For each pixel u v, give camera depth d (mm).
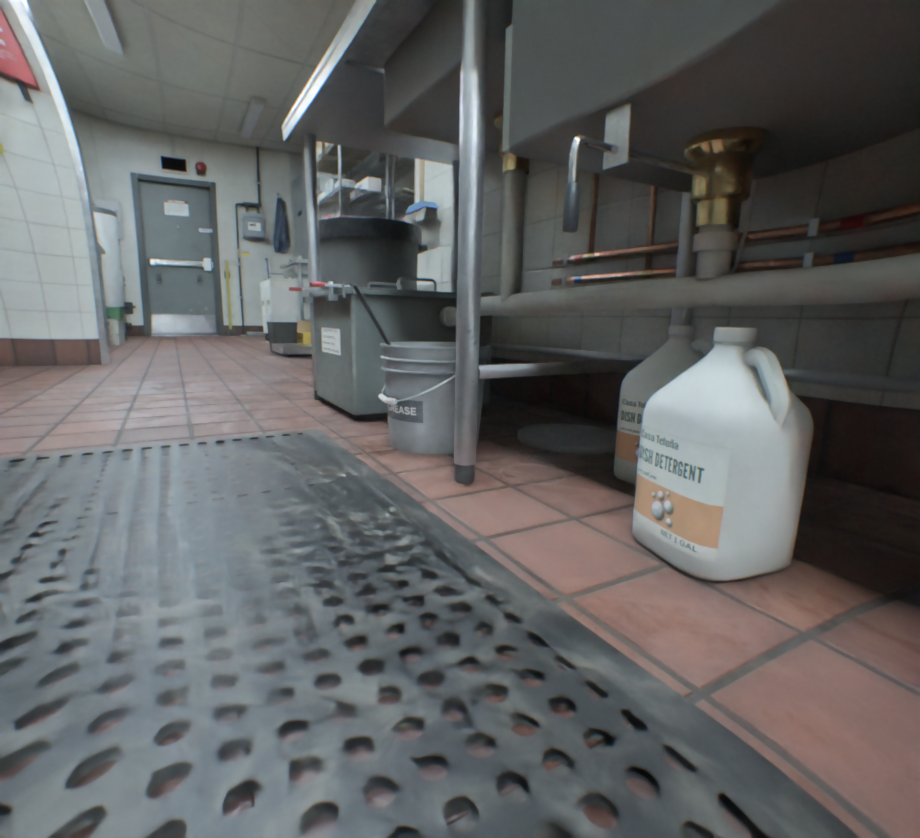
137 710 352
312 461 1009
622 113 600
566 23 646
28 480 833
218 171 6993
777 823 291
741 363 563
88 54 4978
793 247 973
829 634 470
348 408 1422
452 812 292
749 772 319
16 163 2612
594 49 609
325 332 1562
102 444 1111
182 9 4117
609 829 276
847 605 519
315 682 397
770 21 455
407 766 312
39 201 2658
